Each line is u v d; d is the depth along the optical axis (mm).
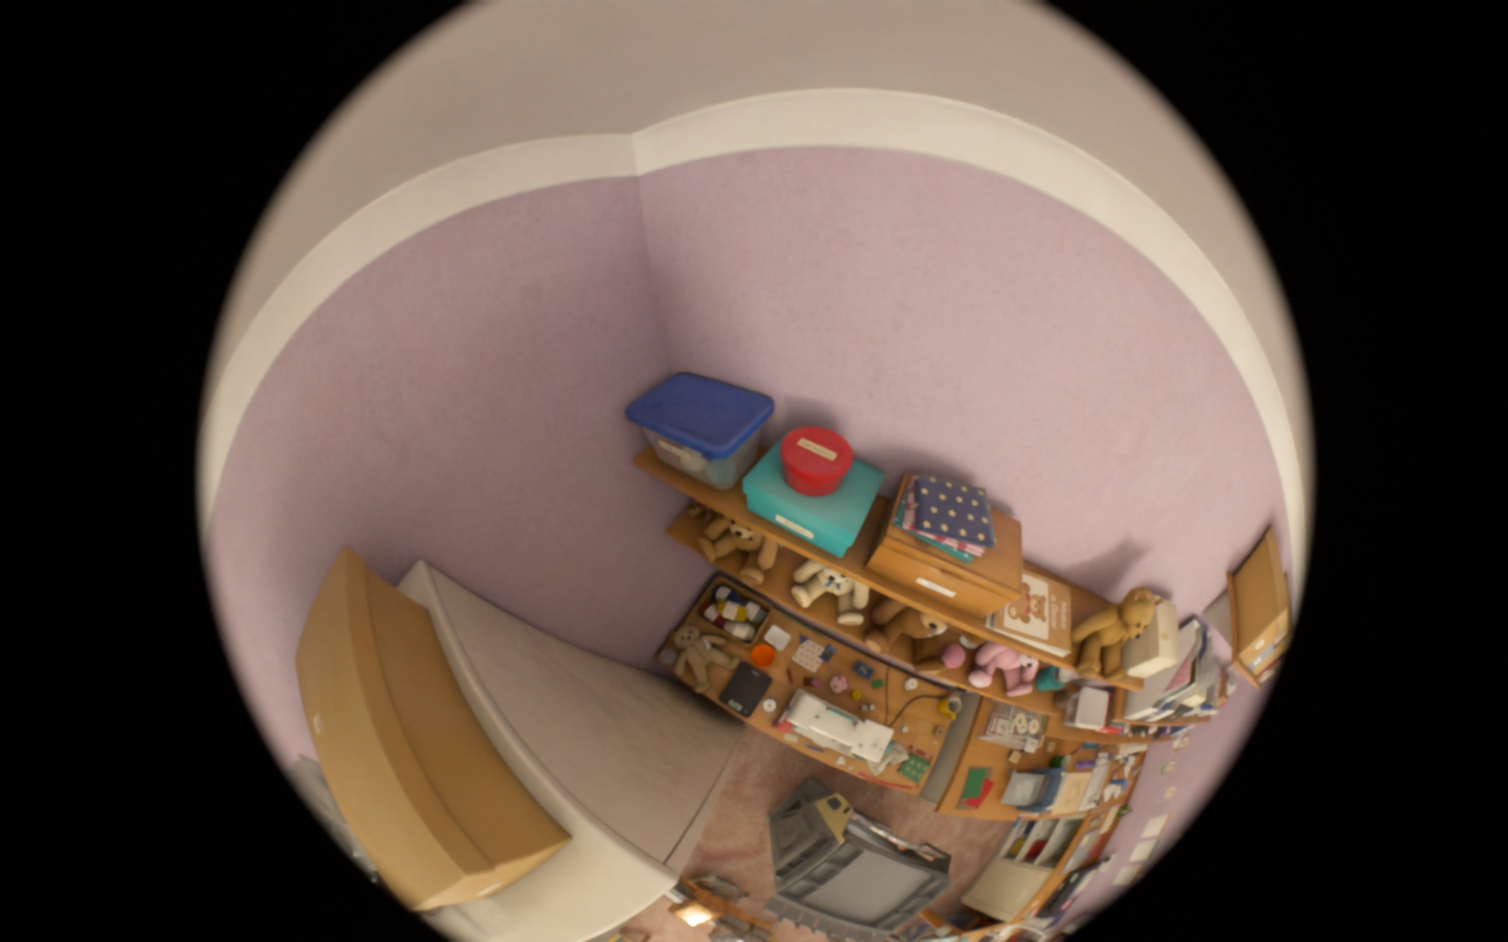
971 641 508
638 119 216
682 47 65
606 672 704
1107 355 199
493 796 89
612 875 82
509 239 263
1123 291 136
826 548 502
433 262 184
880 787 1193
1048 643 331
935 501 405
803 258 367
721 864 833
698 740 639
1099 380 225
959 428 408
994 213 195
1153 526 229
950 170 186
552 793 136
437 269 195
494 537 437
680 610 1342
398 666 114
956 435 418
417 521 289
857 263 334
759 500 517
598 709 418
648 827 164
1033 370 286
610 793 193
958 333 322
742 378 591
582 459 575
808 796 1139
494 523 430
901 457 508
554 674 415
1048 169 105
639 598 979
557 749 211
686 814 231
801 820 842
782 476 510
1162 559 222
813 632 1335
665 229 429
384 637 119
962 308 298
